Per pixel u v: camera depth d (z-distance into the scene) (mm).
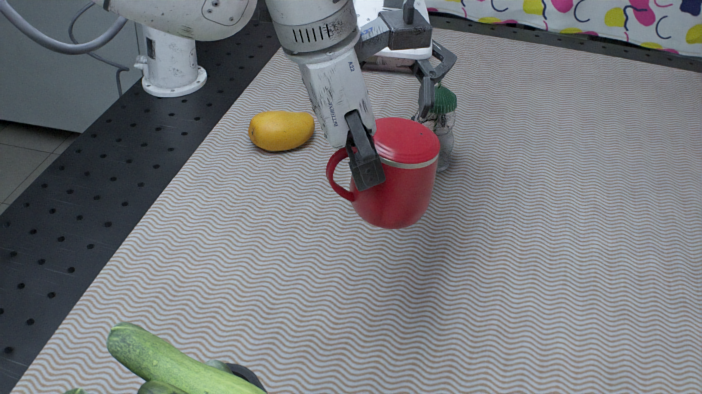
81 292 879
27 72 2403
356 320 854
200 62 1396
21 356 789
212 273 914
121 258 932
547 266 934
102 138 1170
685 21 1449
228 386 565
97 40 488
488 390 770
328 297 884
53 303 861
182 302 871
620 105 1292
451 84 1335
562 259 946
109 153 1134
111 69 2294
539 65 1413
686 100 1320
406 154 727
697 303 876
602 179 1098
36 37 439
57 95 2429
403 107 1262
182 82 1288
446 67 828
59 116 2487
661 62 1455
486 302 880
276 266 928
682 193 1072
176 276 908
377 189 748
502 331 841
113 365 786
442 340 830
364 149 655
